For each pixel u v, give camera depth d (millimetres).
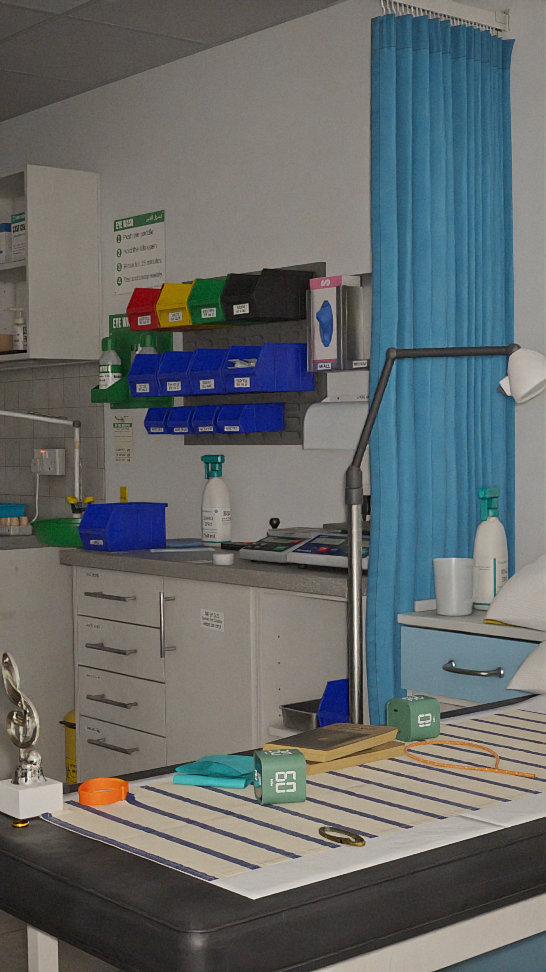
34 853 1585
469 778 1891
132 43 4086
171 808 1759
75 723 4300
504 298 3234
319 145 3799
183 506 4318
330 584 3154
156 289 4168
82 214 4559
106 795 1774
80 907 1480
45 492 4909
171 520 4368
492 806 1750
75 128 4707
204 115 4175
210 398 4161
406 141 3040
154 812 1741
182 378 3930
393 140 3029
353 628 2572
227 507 4045
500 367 3225
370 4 3632
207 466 4091
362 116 3670
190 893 1434
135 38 4034
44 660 4504
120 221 4515
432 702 2127
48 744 4520
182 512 4323
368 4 3638
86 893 1477
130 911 1417
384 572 3065
